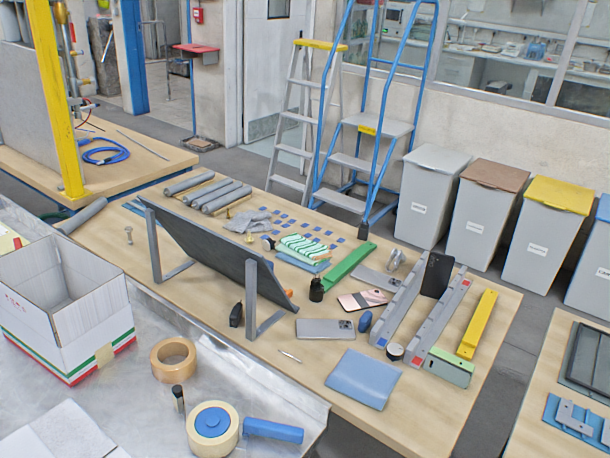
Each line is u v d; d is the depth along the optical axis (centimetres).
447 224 340.2
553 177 297.7
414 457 96.4
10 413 96.2
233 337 121.2
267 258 154.3
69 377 101.3
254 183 401.2
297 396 101.7
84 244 153.8
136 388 104.7
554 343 127.4
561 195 268.6
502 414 206.4
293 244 157.0
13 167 190.9
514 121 298.6
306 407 101.3
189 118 546.4
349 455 184.3
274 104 495.8
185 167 211.0
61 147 159.0
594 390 110.9
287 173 424.8
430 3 294.7
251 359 107.2
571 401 108.2
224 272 140.1
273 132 512.1
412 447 96.5
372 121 336.5
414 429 100.4
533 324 262.6
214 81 444.4
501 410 208.4
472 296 143.8
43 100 173.2
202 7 416.8
